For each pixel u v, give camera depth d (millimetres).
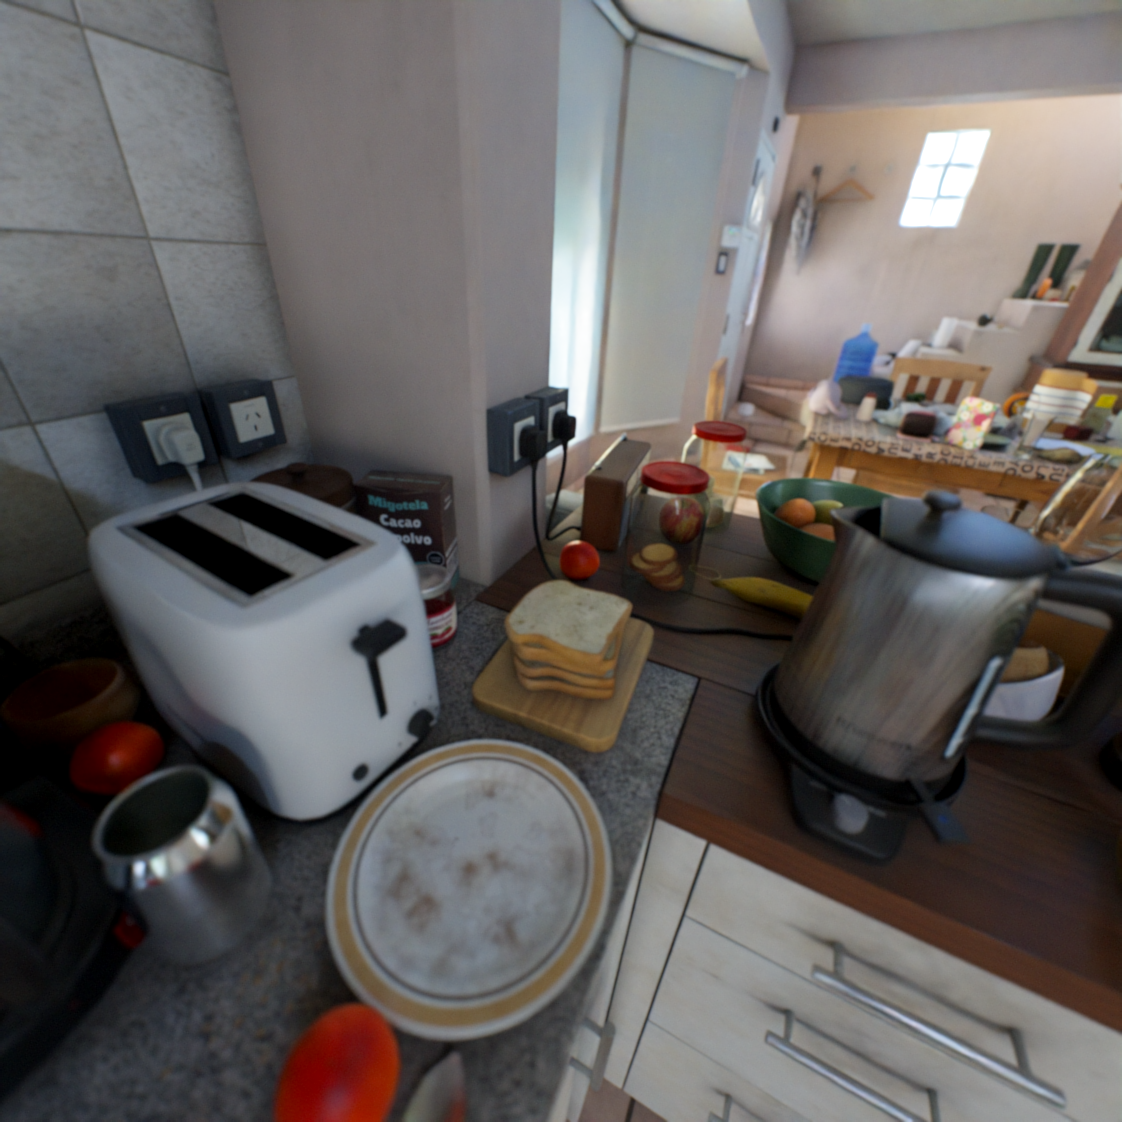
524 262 558
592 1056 653
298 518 421
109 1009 286
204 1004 290
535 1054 277
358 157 490
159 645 342
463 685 517
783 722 448
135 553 358
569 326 2507
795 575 732
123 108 447
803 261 4404
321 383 650
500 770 415
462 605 636
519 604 499
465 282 498
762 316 4727
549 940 311
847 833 376
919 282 4123
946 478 1896
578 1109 757
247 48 491
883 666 362
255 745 333
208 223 529
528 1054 277
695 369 3426
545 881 348
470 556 669
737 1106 668
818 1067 476
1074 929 342
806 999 494
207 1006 289
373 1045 246
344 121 480
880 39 2982
